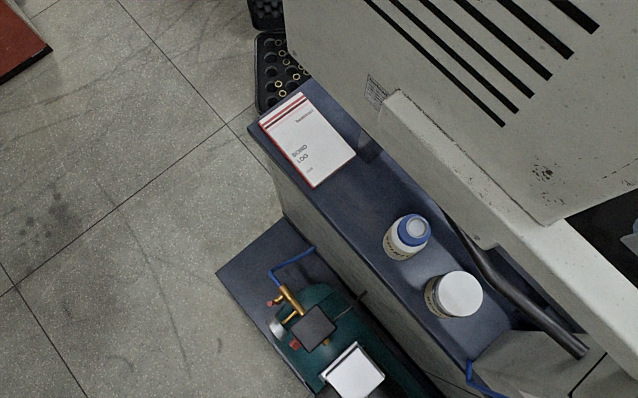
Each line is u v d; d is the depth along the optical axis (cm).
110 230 145.7
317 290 109.5
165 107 158.7
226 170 151.7
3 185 150.4
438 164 36.0
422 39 29.8
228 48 165.8
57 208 148.0
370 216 71.8
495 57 25.4
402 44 32.1
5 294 139.8
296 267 133.1
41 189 149.9
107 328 136.7
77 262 142.7
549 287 34.7
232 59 164.4
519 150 29.4
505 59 24.9
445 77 30.6
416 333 84.1
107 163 152.6
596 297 31.9
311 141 74.1
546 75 23.3
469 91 29.5
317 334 90.9
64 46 166.4
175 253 143.5
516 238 33.7
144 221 146.6
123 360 134.0
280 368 133.3
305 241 135.4
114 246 144.2
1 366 133.5
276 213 147.3
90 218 146.9
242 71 162.9
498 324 66.9
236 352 134.7
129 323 137.2
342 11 35.8
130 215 147.2
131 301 139.1
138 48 165.9
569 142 25.2
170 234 145.3
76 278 141.2
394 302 80.4
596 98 21.8
